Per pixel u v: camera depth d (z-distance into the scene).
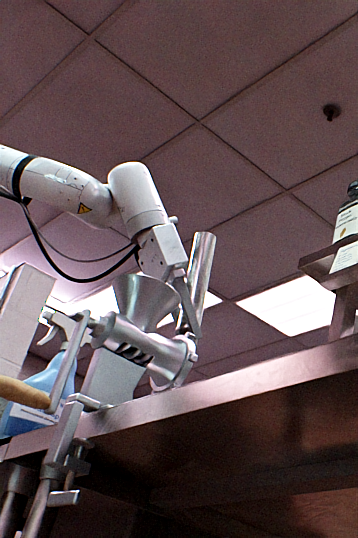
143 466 1.219
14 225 4.552
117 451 1.163
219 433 1.015
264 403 0.893
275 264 4.529
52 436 1.073
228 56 3.128
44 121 3.661
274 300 4.910
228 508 1.396
